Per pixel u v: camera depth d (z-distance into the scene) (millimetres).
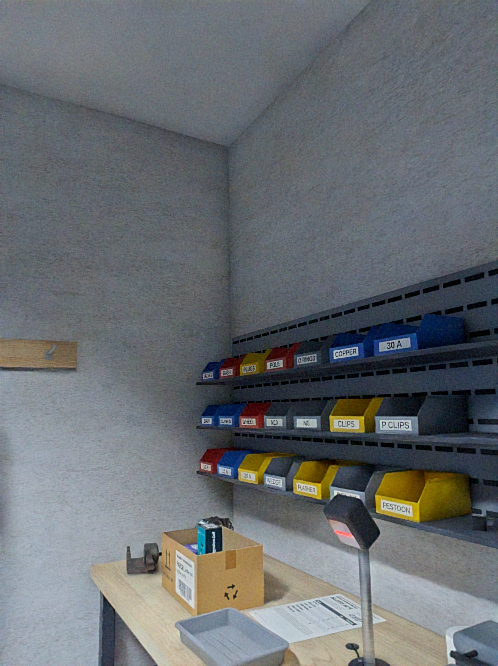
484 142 1158
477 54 1190
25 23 1603
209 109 2080
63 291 1894
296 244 1816
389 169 1424
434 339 1096
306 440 1663
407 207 1355
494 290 1097
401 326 1233
